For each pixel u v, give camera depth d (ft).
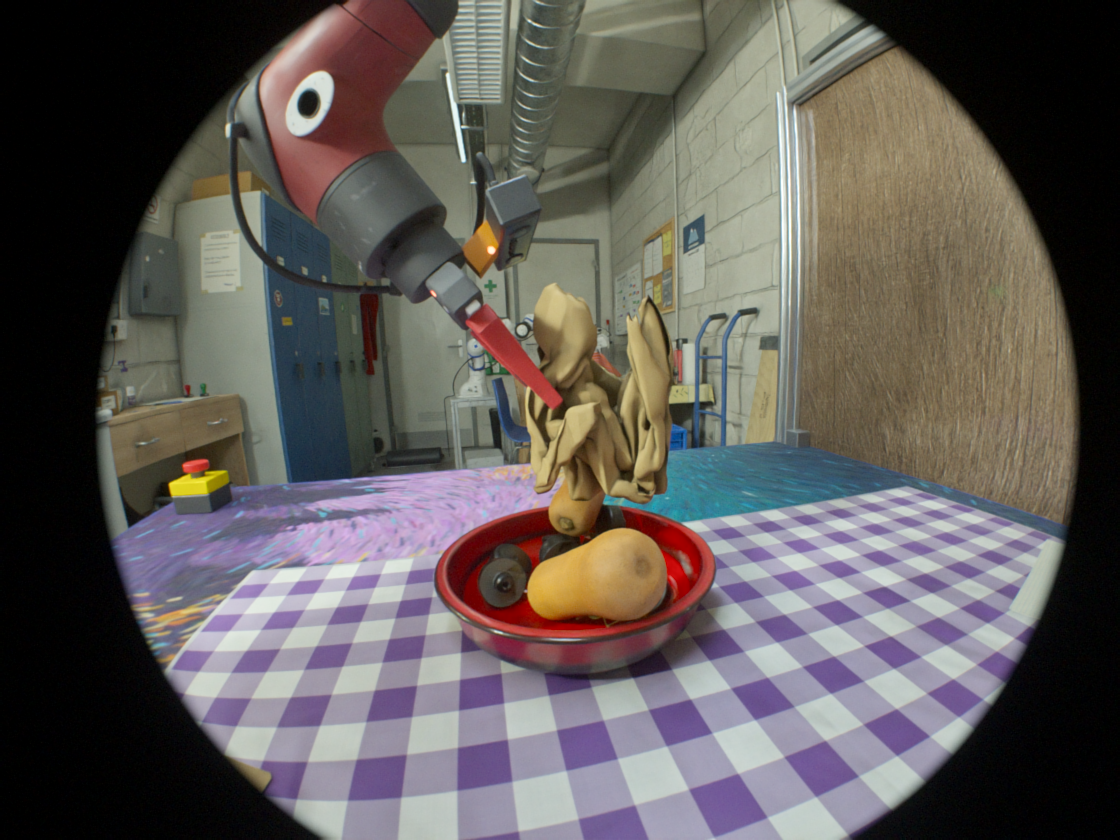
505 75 5.952
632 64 7.406
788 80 5.042
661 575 0.882
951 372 2.038
